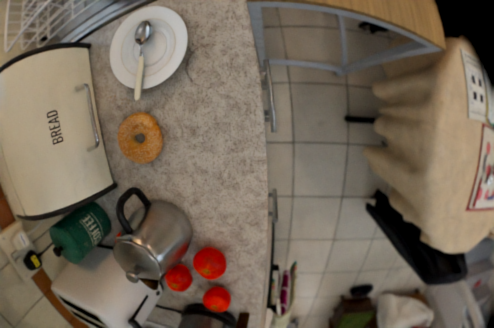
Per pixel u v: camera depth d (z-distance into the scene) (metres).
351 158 1.010
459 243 0.303
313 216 1.263
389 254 1.173
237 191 0.328
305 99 0.956
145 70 0.267
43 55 0.201
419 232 0.569
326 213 1.222
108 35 0.252
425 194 0.334
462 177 0.241
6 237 0.322
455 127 0.208
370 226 1.145
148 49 0.249
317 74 0.863
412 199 0.407
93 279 0.388
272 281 0.875
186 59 0.251
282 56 0.877
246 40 0.216
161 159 0.341
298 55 0.845
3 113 0.209
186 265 0.447
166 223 0.327
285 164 1.171
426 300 0.988
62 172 0.294
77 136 0.299
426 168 0.305
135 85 0.264
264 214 0.333
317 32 0.736
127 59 0.262
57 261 0.498
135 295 0.398
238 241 0.374
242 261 0.394
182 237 0.340
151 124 0.296
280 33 0.810
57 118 0.261
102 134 0.352
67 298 0.362
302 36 0.779
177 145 0.321
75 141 0.297
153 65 0.260
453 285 0.740
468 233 0.272
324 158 1.073
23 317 0.342
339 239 1.273
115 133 0.343
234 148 0.297
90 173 0.336
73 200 0.320
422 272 0.455
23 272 0.357
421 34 0.129
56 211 0.306
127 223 0.298
